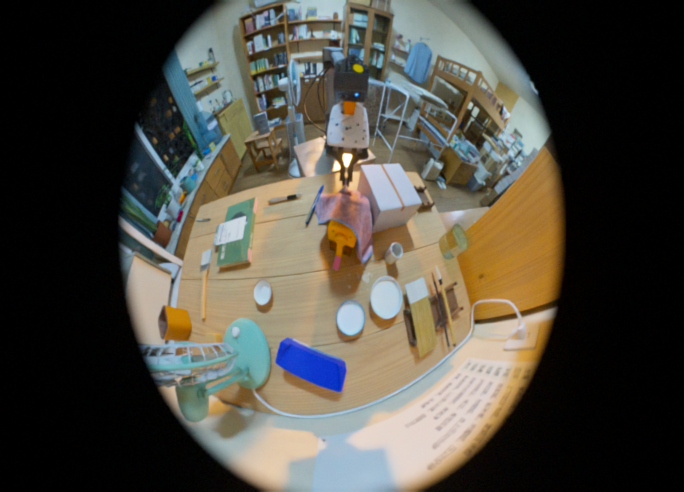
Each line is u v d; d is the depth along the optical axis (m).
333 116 0.245
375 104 1.633
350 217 0.256
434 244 0.382
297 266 0.327
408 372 0.219
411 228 0.403
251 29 0.648
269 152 1.796
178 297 0.210
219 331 0.216
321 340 0.254
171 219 0.545
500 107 0.841
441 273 0.337
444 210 1.489
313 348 0.240
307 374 0.178
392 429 0.105
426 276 0.332
